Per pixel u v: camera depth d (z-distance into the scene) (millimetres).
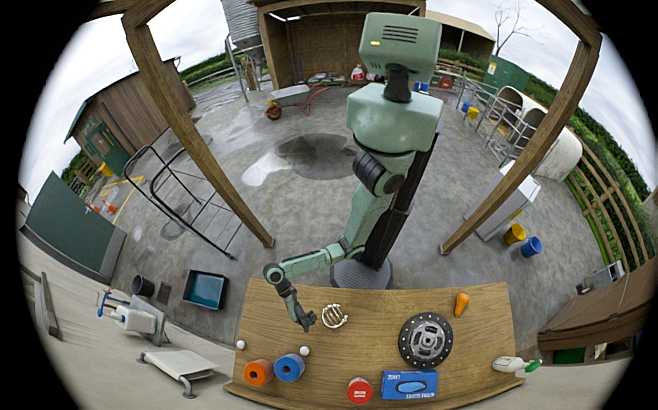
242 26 2656
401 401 515
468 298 694
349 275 1472
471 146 2925
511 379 442
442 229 1953
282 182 2467
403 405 502
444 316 717
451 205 2139
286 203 2253
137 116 3272
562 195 2201
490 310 693
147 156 3761
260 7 2095
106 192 3102
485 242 1815
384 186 406
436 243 1861
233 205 1253
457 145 2917
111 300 798
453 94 4820
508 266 1610
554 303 1212
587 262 1339
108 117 2194
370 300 794
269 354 656
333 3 2614
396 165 346
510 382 419
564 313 964
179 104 588
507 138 3113
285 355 615
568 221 1842
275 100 3072
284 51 4009
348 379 595
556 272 1424
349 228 646
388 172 380
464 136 3129
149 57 313
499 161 2696
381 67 233
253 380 504
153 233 2077
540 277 1449
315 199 2266
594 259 1314
